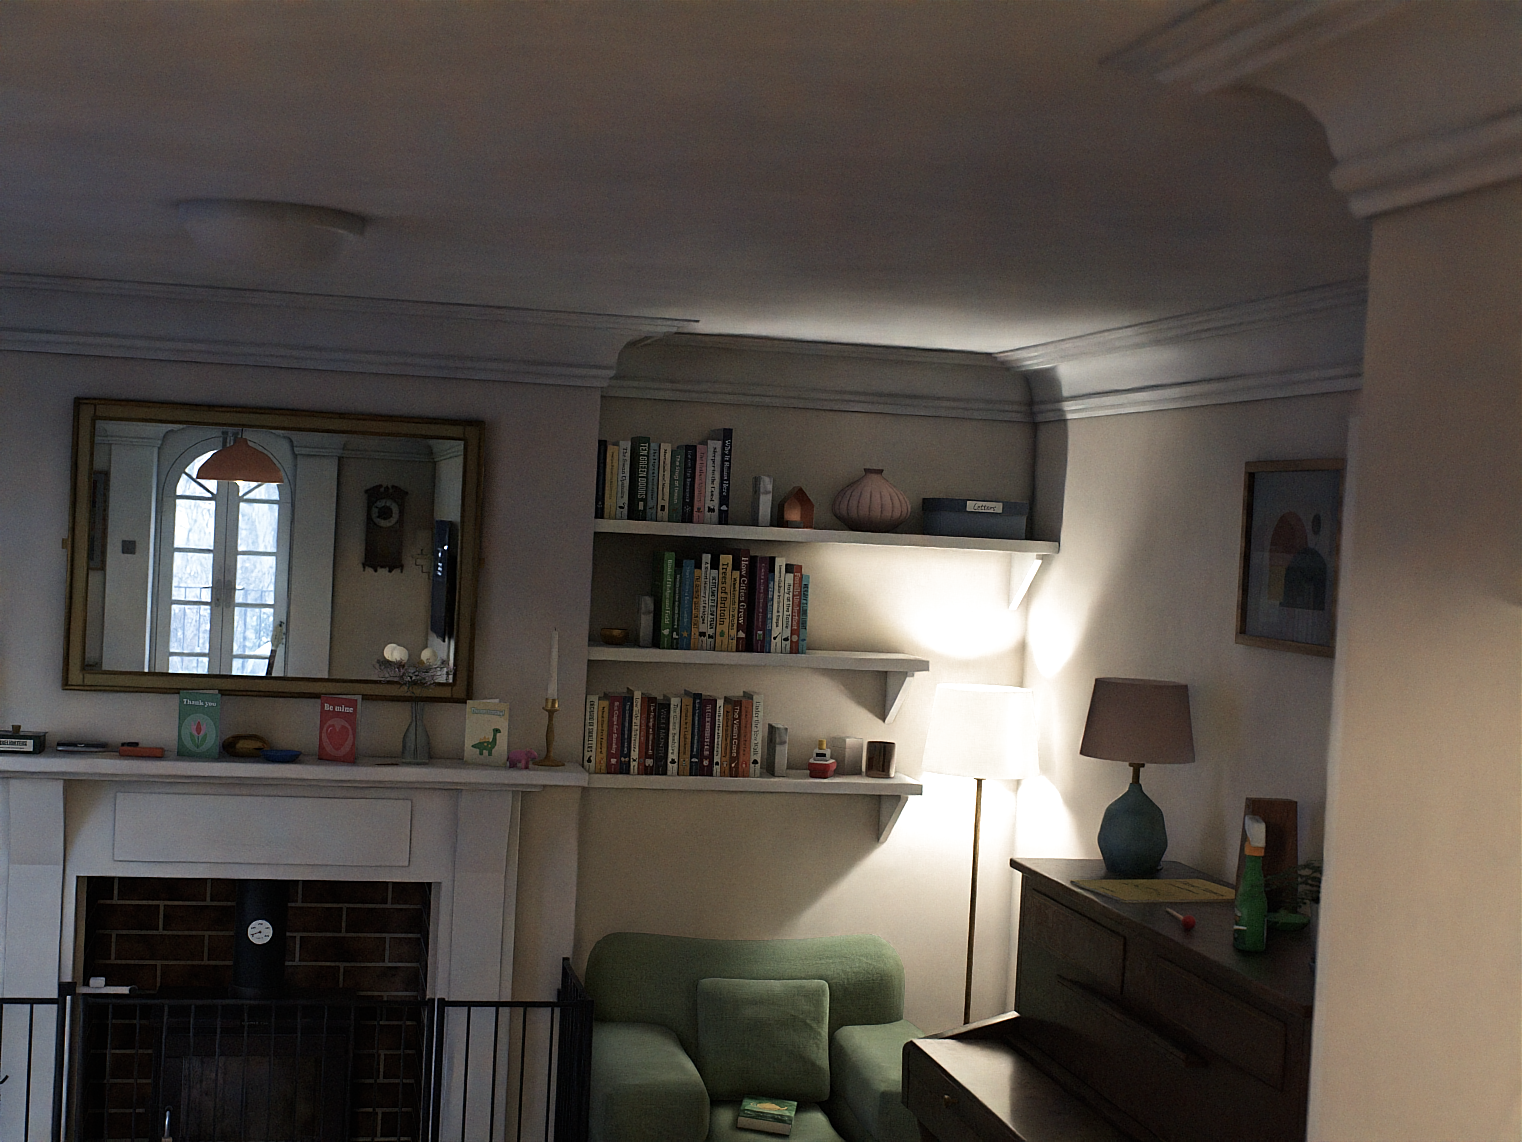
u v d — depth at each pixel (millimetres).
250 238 3579
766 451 5921
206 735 5158
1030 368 5762
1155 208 3141
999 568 6063
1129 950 4190
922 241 3631
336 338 5282
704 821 5925
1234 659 4730
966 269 3987
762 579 5699
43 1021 5187
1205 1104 3819
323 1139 5296
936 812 6053
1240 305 4295
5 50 2422
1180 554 5044
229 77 2512
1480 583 1832
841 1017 5711
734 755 5703
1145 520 5261
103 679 5216
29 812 5117
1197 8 1955
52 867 5178
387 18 2163
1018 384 6010
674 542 5880
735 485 5908
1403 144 1943
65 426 5197
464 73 2419
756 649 5703
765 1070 5461
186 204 3605
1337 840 2060
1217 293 4163
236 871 5269
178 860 5235
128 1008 5606
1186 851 4935
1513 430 1793
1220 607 4813
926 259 3869
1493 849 1794
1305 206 3052
